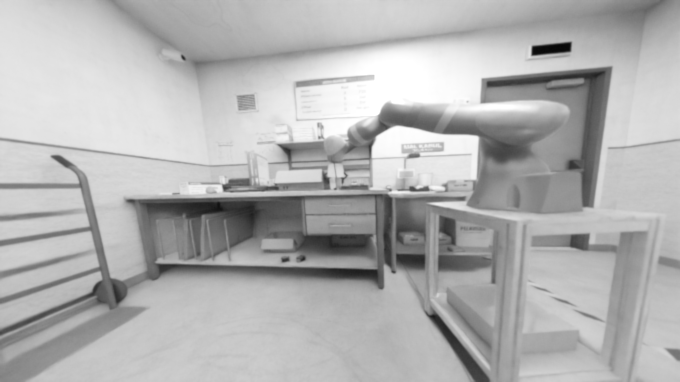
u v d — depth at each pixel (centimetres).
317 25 127.4
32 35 80.0
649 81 122.0
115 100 107.1
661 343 63.1
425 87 143.8
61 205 86.1
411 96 145.9
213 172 174.5
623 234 42.8
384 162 155.1
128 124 112.8
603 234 143.4
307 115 156.4
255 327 75.5
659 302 83.7
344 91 150.4
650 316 75.4
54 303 83.1
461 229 120.8
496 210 50.8
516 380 42.6
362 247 132.8
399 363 58.7
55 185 73.7
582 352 50.3
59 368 60.2
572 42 126.4
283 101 158.0
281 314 82.8
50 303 82.0
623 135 133.2
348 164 158.8
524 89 142.1
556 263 125.4
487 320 54.3
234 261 113.9
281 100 158.0
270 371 57.3
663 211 118.3
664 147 117.0
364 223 96.1
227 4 111.1
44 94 82.5
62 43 88.2
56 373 58.6
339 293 97.7
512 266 39.1
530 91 141.9
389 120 62.5
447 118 56.1
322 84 151.6
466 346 55.4
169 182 136.2
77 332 75.0
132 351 65.8
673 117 113.3
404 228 160.8
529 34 131.5
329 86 151.2
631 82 128.5
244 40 138.6
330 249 130.5
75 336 72.9
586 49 128.9
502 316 42.9
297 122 159.0
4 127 72.8
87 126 95.5
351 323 76.2
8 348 68.6
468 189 110.2
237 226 145.4
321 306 87.5
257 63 156.2
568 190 42.9
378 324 75.3
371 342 66.8
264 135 163.8
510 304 40.1
